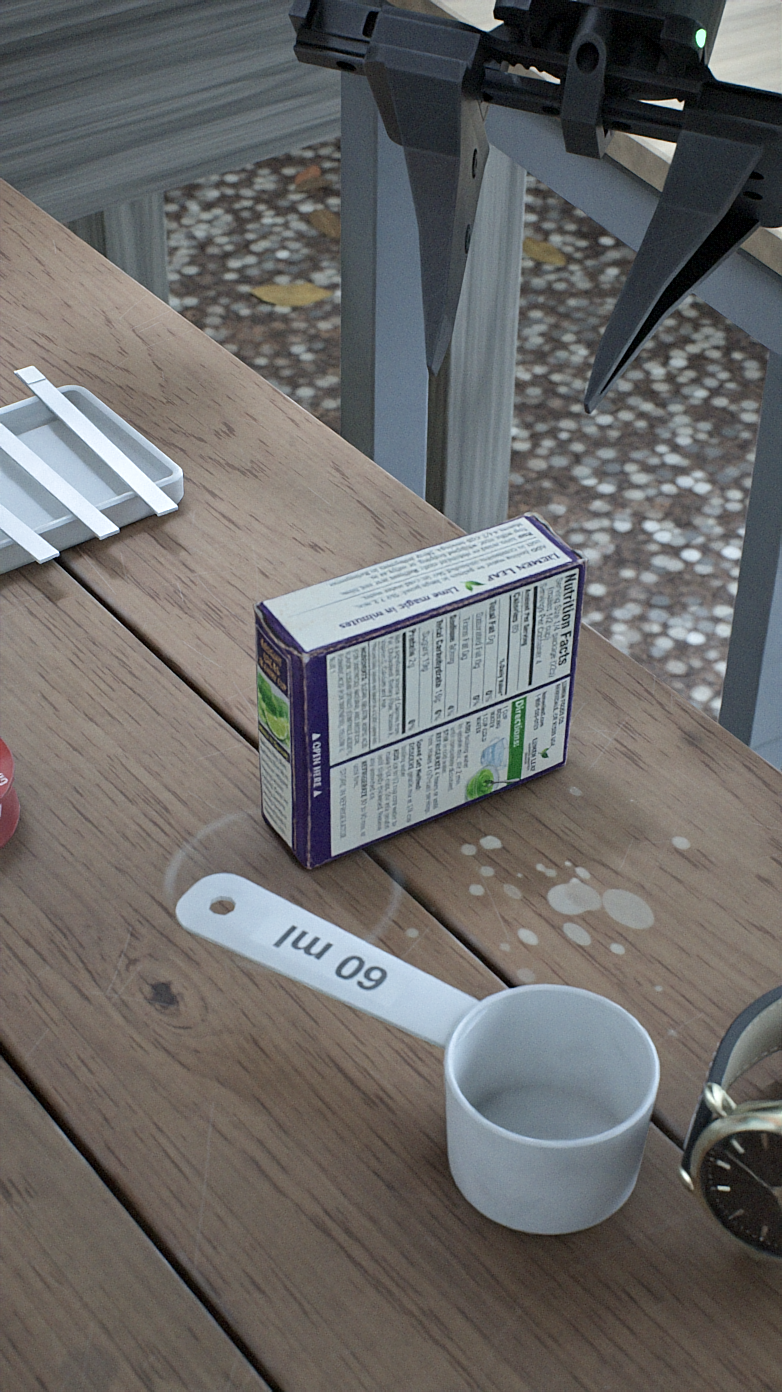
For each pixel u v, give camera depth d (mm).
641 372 2432
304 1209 524
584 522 2216
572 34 626
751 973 583
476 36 613
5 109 1123
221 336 2477
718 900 603
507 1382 489
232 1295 505
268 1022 568
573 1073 546
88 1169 532
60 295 844
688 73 624
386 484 752
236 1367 491
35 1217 521
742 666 1448
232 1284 507
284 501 743
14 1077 553
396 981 535
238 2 1174
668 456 2308
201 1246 515
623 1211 525
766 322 834
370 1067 557
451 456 1432
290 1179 530
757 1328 501
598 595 2125
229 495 746
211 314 2513
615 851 617
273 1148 537
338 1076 555
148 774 639
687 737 655
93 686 669
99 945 587
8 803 627
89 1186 528
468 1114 503
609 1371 492
